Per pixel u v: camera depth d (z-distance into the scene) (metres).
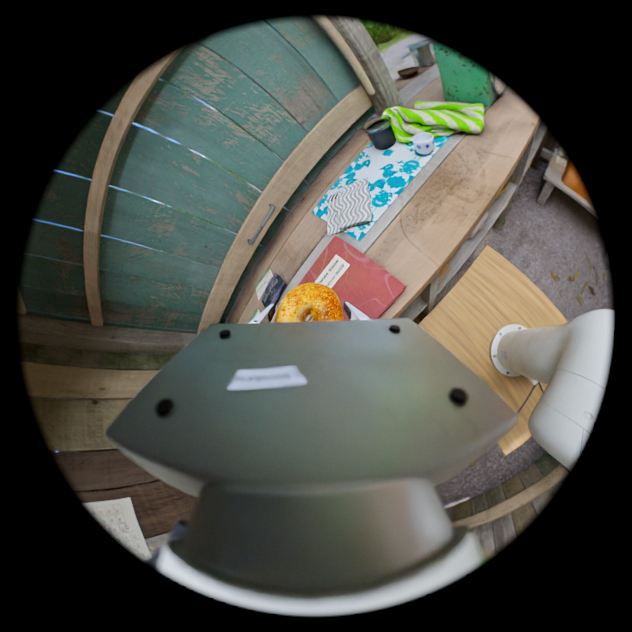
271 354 0.064
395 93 0.241
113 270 0.302
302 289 0.190
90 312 0.284
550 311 0.169
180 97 0.126
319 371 0.055
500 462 0.470
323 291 0.192
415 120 0.221
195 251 0.458
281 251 0.550
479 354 0.285
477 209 0.197
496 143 0.137
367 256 0.345
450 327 0.341
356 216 0.354
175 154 0.229
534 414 0.075
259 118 0.263
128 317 0.425
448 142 0.215
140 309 0.445
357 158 0.387
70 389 0.178
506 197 0.386
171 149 0.214
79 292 0.238
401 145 0.296
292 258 0.506
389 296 0.290
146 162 0.197
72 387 0.187
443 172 0.235
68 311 0.224
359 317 0.147
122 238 0.274
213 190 0.359
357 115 0.328
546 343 0.099
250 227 0.495
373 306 0.308
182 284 0.505
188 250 0.441
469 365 0.297
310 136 0.348
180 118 0.168
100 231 0.211
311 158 0.408
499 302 0.264
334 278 0.374
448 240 0.237
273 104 0.243
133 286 0.381
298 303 0.185
